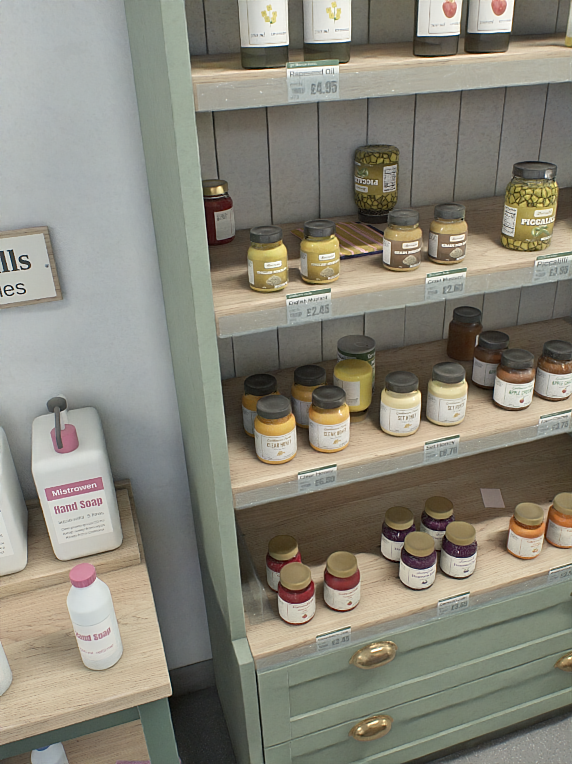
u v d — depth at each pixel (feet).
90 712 3.609
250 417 4.123
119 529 4.375
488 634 4.838
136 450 4.969
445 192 4.719
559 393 4.390
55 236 4.118
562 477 5.591
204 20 3.808
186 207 2.974
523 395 4.285
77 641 3.689
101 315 4.429
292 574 4.305
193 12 3.748
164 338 4.636
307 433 4.229
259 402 3.894
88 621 3.562
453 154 4.607
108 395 4.702
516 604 4.732
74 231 4.138
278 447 3.887
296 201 4.423
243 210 4.344
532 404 4.420
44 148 3.880
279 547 4.527
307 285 3.518
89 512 4.207
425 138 4.494
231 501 3.787
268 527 5.205
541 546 4.805
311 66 2.875
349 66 2.926
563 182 4.972
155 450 5.018
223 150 4.136
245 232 4.326
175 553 5.517
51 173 3.951
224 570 4.007
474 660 4.918
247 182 4.270
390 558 4.815
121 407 4.774
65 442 4.020
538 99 4.611
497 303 5.290
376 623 4.405
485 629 4.799
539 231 3.756
